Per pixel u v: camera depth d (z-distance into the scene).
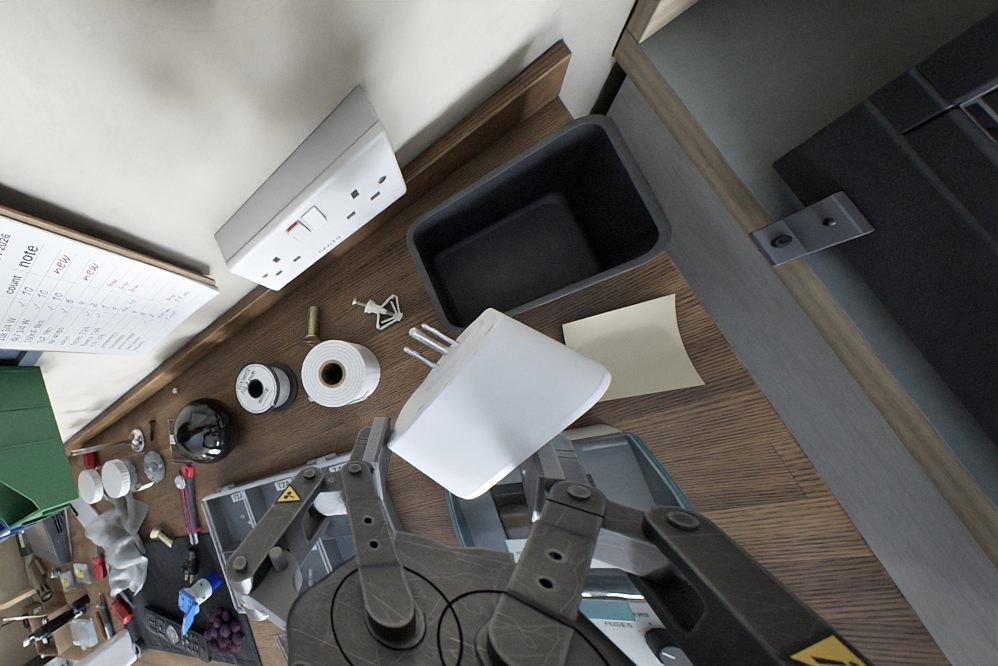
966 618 0.232
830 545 0.214
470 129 0.269
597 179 0.224
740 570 0.071
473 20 0.199
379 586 0.084
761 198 0.217
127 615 0.708
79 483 0.625
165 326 0.366
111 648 0.704
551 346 0.107
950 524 0.212
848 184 0.177
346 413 0.399
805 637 0.061
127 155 0.197
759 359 0.286
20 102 0.154
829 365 0.233
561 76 0.249
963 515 0.199
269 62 0.178
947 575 0.229
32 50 0.140
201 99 0.183
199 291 0.322
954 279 0.159
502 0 0.194
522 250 0.288
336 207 0.255
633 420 0.260
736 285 0.271
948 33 0.179
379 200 0.268
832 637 0.059
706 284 0.300
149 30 0.148
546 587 0.078
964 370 0.171
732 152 0.222
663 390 0.242
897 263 0.175
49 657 1.366
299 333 0.426
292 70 0.187
